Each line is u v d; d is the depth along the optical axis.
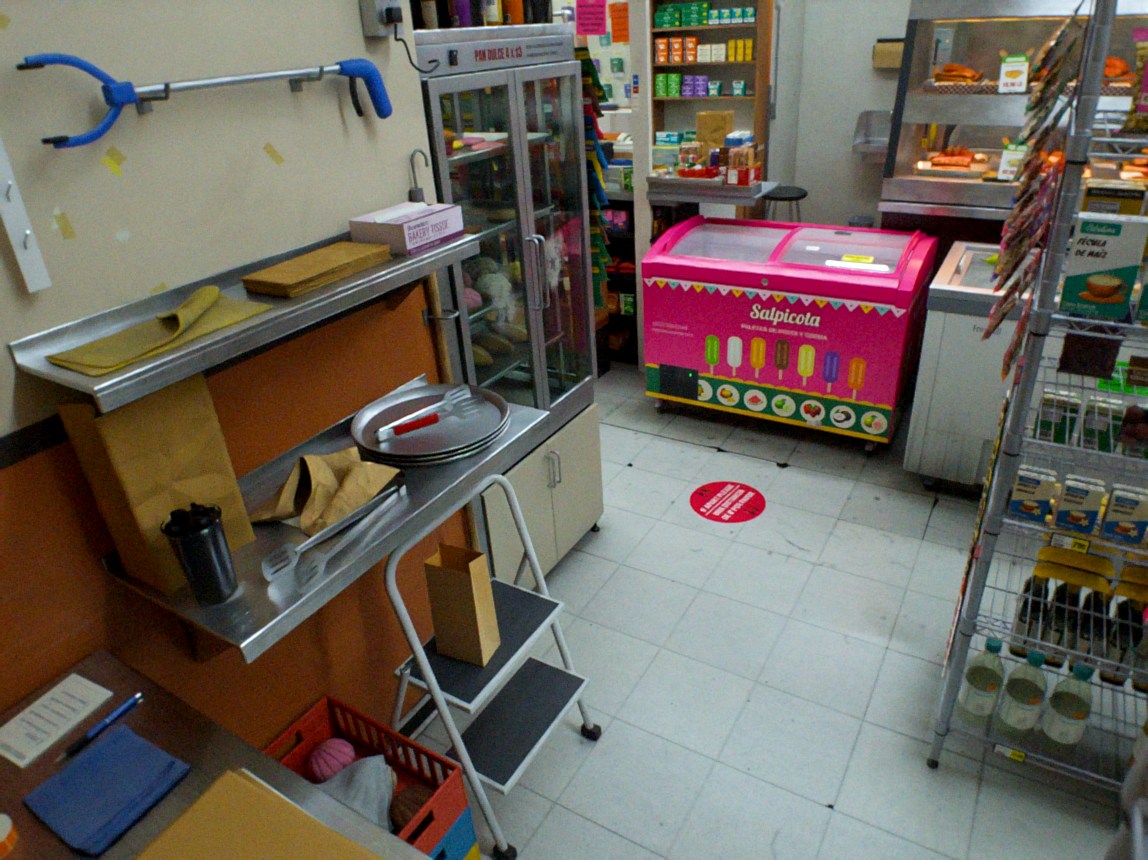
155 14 1.118
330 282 1.296
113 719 1.085
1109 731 1.741
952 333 2.619
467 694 1.589
